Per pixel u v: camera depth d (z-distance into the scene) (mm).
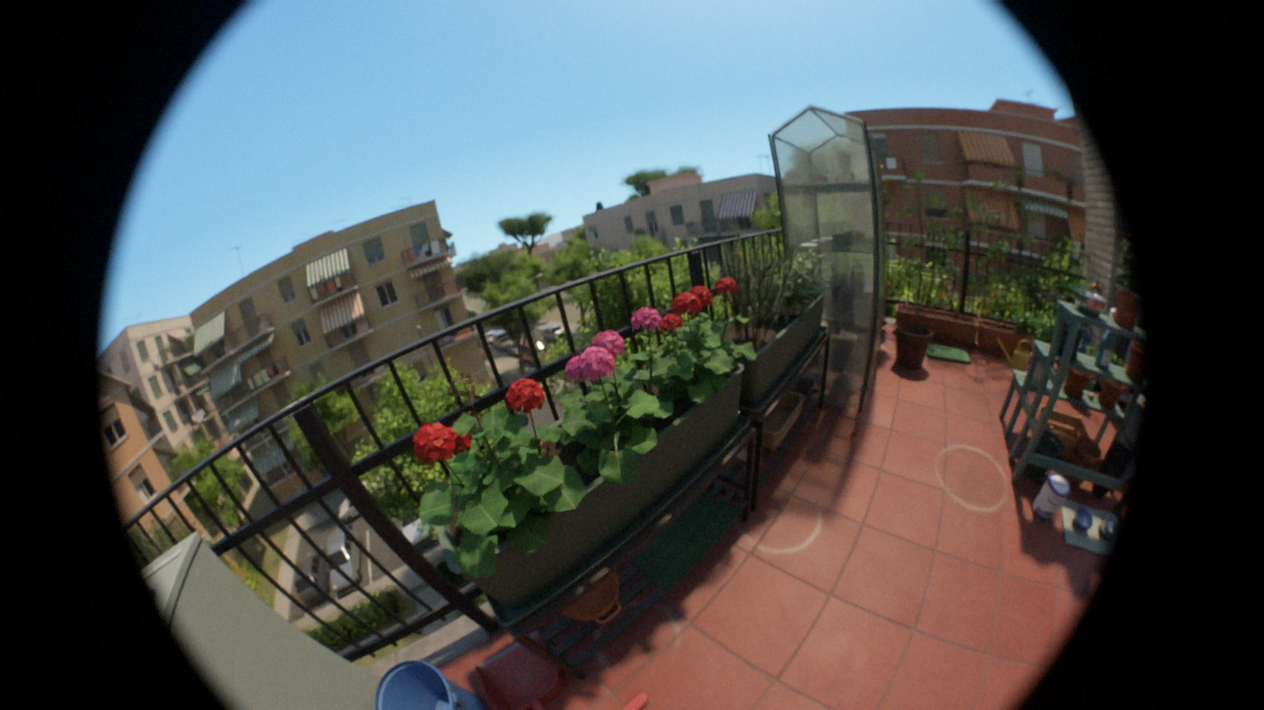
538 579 489
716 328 718
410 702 413
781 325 1075
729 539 998
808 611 656
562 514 486
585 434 571
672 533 950
